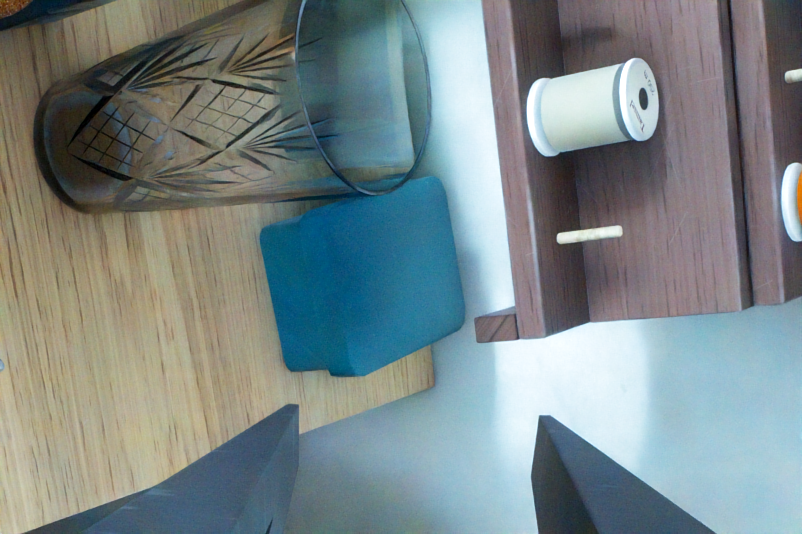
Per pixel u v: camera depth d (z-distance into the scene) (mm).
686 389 736
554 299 577
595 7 564
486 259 798
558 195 578
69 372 606
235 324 692
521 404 807
